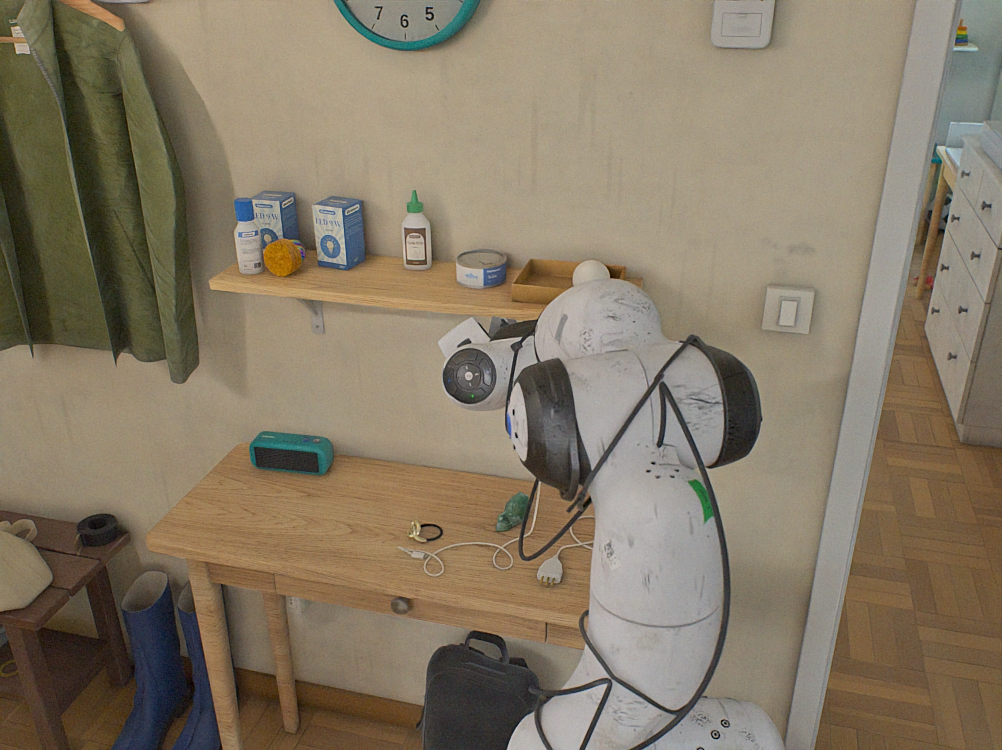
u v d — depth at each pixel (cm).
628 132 149.9
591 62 146.8
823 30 136.2
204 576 172.8
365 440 190.8
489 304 149.8
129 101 159.1
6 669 220.1
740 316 158.2
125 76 158.3
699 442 78.0
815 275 151.9
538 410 76.4
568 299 87.6
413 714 220.5
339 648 219.3
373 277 161.3
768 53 139.5
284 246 159.1
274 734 221.8
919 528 292.7
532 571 157.0
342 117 161.8
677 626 74.3
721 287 156.9
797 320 153.4
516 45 148.7
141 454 209.2
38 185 175.3
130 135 161.9
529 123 153.6
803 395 161.4
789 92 141.0
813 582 175.8
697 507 72.5
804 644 182.2
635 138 150.1
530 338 116.6
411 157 161.6
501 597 151.2
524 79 150.7
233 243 178.8
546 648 202.1
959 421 335.4
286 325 183.7
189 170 174.4
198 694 216.3
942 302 381.0
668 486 73.2
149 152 159.9
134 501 216.2
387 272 163.4
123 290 178.9
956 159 404.4
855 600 262.7
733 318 158.7
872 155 141.7
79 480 218.1
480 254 160.5
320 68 159.0
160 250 165.6
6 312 188.4
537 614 148.9
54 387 207.4
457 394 114.8
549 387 76.8
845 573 174.4
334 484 181.3
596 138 151.7
